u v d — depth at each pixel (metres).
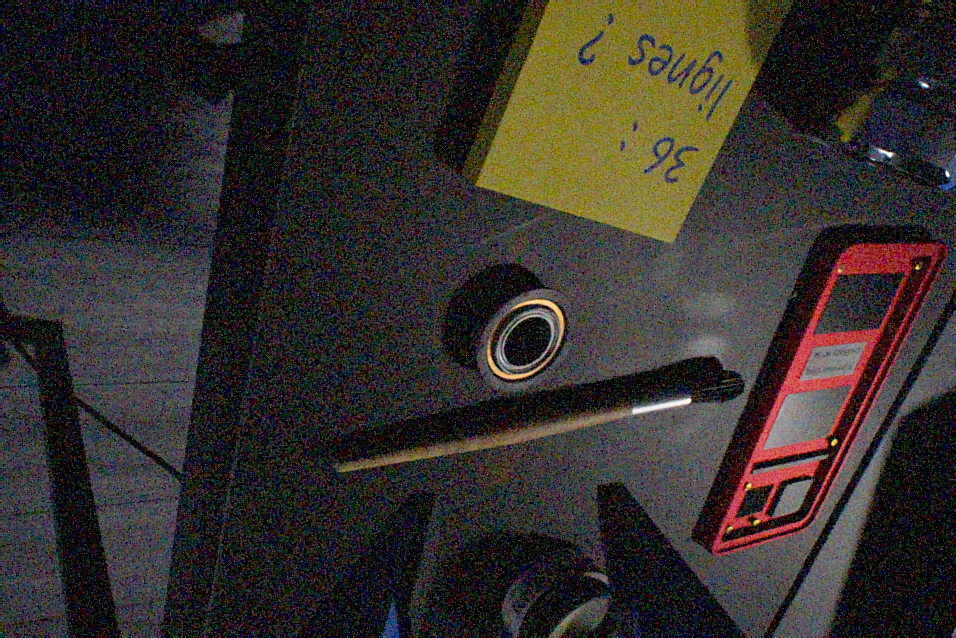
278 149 0.178
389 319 0.211
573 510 0.294
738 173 0.249
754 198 0.258
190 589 0.261
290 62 0.171
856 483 0.395
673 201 0.230
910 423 0.390
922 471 0.426
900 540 0.459
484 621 0.301
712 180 0.245
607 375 0.266
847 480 0.394
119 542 1.099
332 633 0.098
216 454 0.222
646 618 0.095
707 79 0.214
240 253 0.213
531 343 0.240
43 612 1.094
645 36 0.197
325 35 0.168
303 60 0.168
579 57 0.191
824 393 0.338
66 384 0.805
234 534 0.221
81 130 0.828
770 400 0.314
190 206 0.922
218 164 0.914
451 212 0.204
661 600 0.099
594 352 0.257
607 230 0.234
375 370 0.217
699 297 0.269
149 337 0.975
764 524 0.370
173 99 0.857
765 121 0.244
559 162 0.203
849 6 0.237
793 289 0.293
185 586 0.267
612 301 0.250
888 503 0.425
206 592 0.231
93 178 0.856
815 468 0.368
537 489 0.278
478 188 0.205
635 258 0.245
